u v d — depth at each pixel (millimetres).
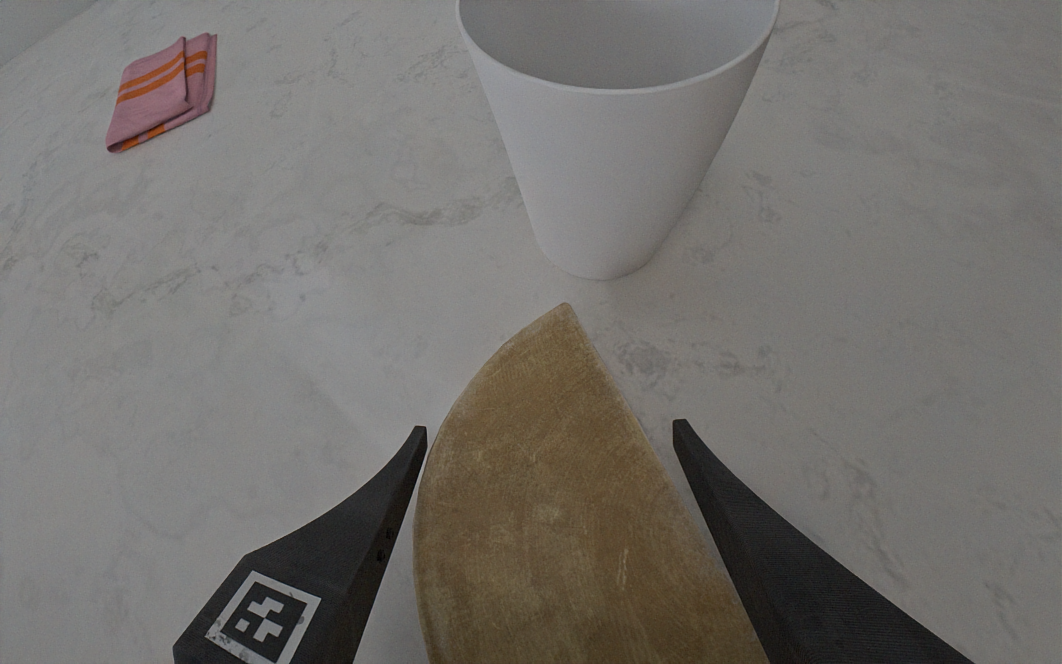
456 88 245
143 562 79
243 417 124
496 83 93
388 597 60
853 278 66
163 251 219
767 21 62
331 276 171
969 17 87
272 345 149
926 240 58
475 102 228
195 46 443
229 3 537
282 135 274
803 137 109
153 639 58
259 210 223
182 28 528
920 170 71
